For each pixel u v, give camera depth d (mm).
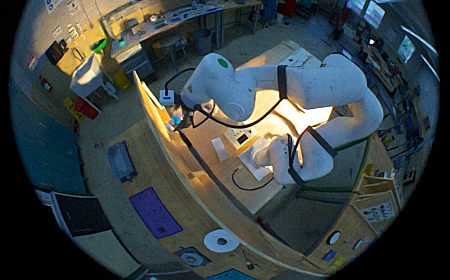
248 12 3225
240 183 511
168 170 530
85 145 1122
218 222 182
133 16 1504
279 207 938
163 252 420
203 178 500
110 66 1715
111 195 796
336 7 4704
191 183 283
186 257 183
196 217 385
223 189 1123
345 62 177
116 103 1705
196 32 2268
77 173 625
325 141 242
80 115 1298
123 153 502
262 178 523
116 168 455
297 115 741
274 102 801
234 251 244
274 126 700
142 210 352
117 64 1814
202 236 310
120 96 1796
